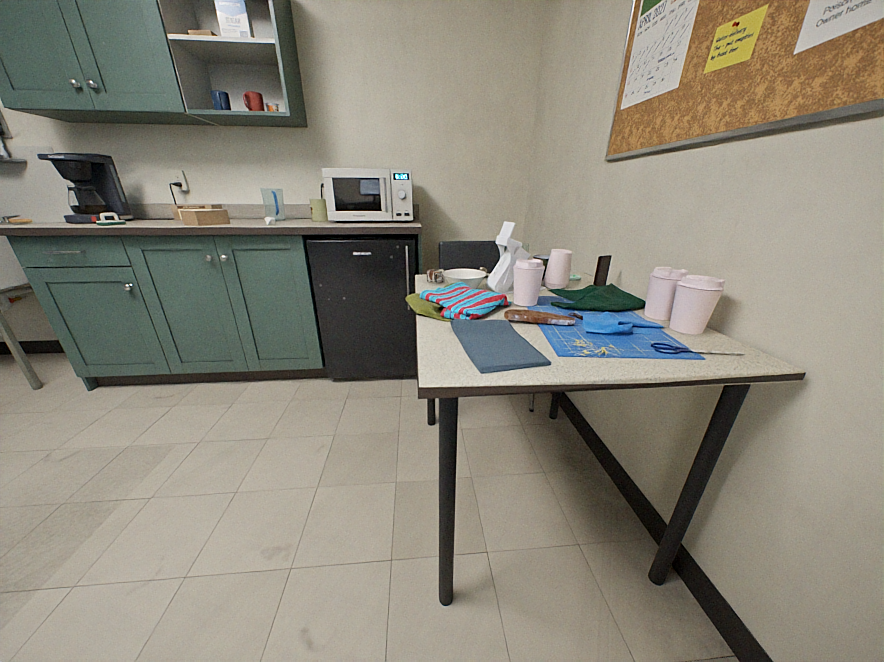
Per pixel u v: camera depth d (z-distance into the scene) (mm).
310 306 1784
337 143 1989
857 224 567
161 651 814
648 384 611
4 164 1885
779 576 708
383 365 1950
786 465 688
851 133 572
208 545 1061
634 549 1055
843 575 600
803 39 625
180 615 884
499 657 806
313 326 1831
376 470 1355
